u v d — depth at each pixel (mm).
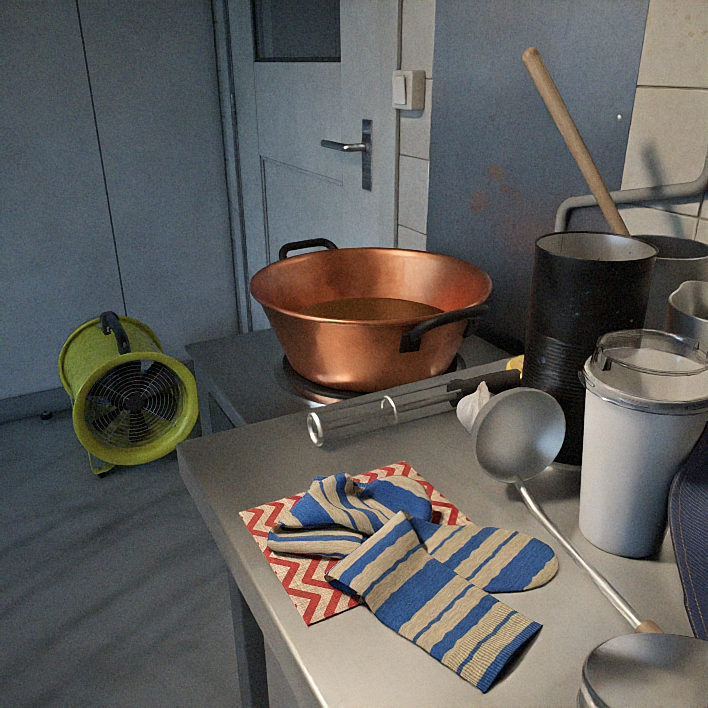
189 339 2671
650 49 864
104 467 2114
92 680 1419
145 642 1510
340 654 426
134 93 2256
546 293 569
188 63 2302
